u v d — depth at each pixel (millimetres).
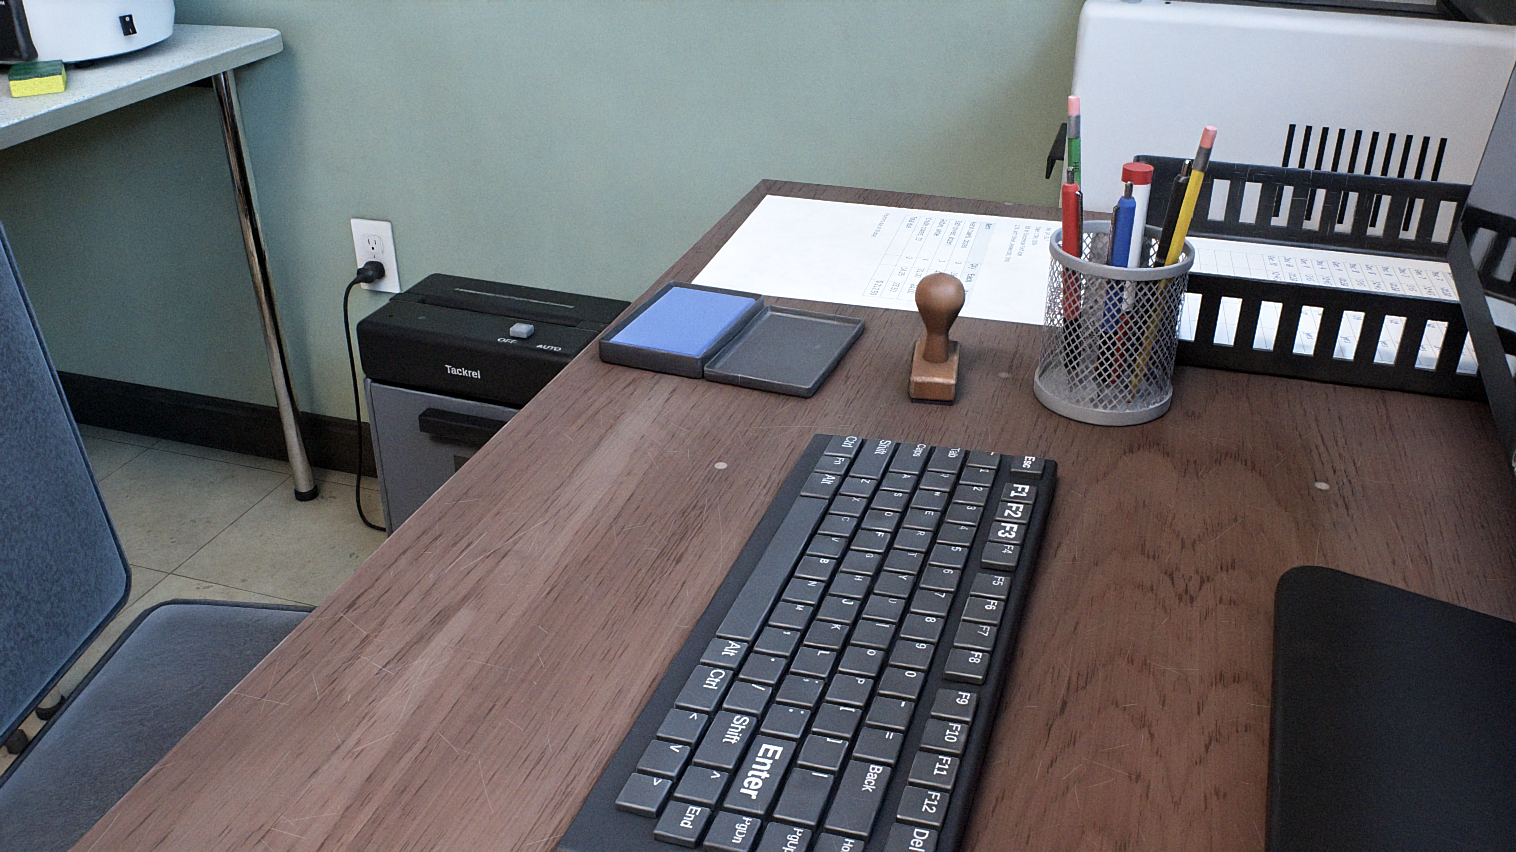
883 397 767
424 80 1749
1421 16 1180
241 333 2072
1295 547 622
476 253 1855
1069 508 655
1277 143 1032
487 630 567
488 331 1631
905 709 492
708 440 721
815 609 560
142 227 2034
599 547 625
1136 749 498
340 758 494
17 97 1424
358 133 1823
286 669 542
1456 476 682
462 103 1747
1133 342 785
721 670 519
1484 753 474
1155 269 687
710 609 565
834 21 1537
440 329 1635
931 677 515
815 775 462
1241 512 651
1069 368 730
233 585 1841
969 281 930
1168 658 547
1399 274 925
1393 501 659
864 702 497
